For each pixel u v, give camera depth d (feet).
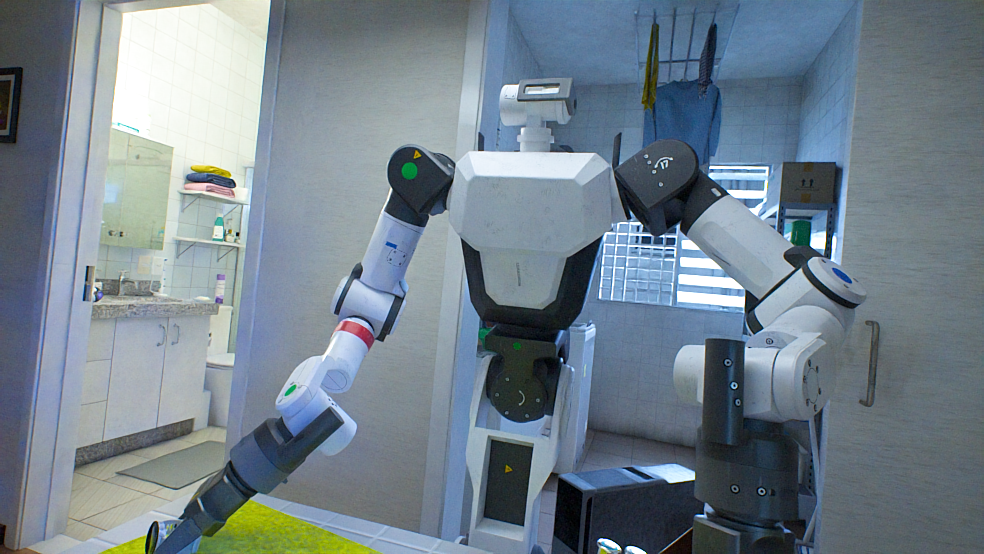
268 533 2.605
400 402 4.633
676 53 12.235
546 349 2.851
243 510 2.821
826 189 9.665
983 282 3.179
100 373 8.659
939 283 3.249
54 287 6.296
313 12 5.167
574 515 5.617
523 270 2.718
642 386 13.682
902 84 3.365
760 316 2.308
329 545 2.544
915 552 3.224
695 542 1.564
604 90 14.404
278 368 5.094
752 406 1.545
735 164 13.356
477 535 2.797
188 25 11.498
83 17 6.363
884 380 3.317
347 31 5.021
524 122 2.787
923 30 3.344
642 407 13.656
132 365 9.182
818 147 11.028
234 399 5.201
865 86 3.431
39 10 6.576
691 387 1.710
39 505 6.353
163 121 11.109
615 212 2.721
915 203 3.310
